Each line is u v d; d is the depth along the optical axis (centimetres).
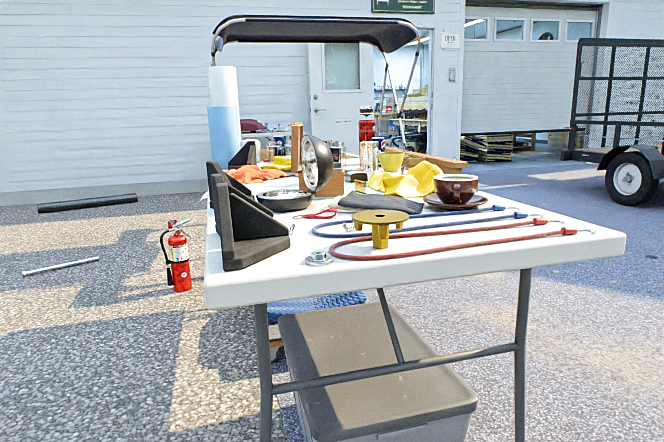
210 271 69.4
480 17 645.3
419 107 921.7
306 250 78.4
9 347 198.5
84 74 519.8
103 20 512.0
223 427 144.2
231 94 213.9
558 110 713.9
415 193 124.0
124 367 180.4
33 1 490.5
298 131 119.9
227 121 189.3
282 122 590.7
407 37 337.6
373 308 152.8
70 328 215.1
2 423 148.5
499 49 663.9
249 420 147.2
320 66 565.5
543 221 89.7
